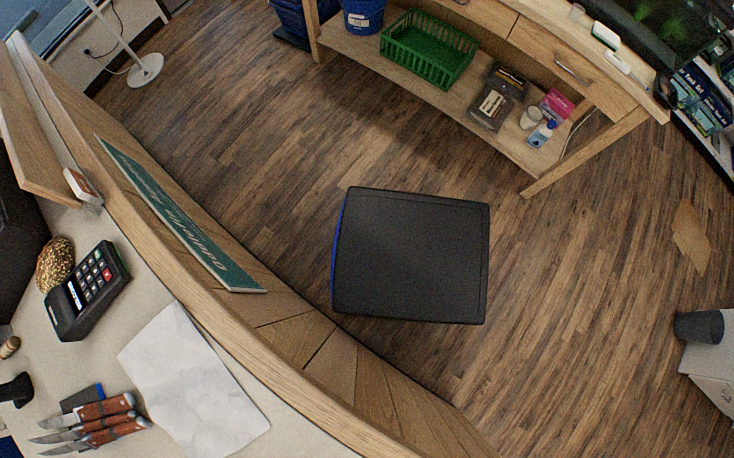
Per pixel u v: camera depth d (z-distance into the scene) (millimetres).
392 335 1203
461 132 1443
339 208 1338
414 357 1179
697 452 932
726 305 1180
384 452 319
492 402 1120
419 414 629
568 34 568
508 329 1203
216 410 319
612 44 544
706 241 1300
